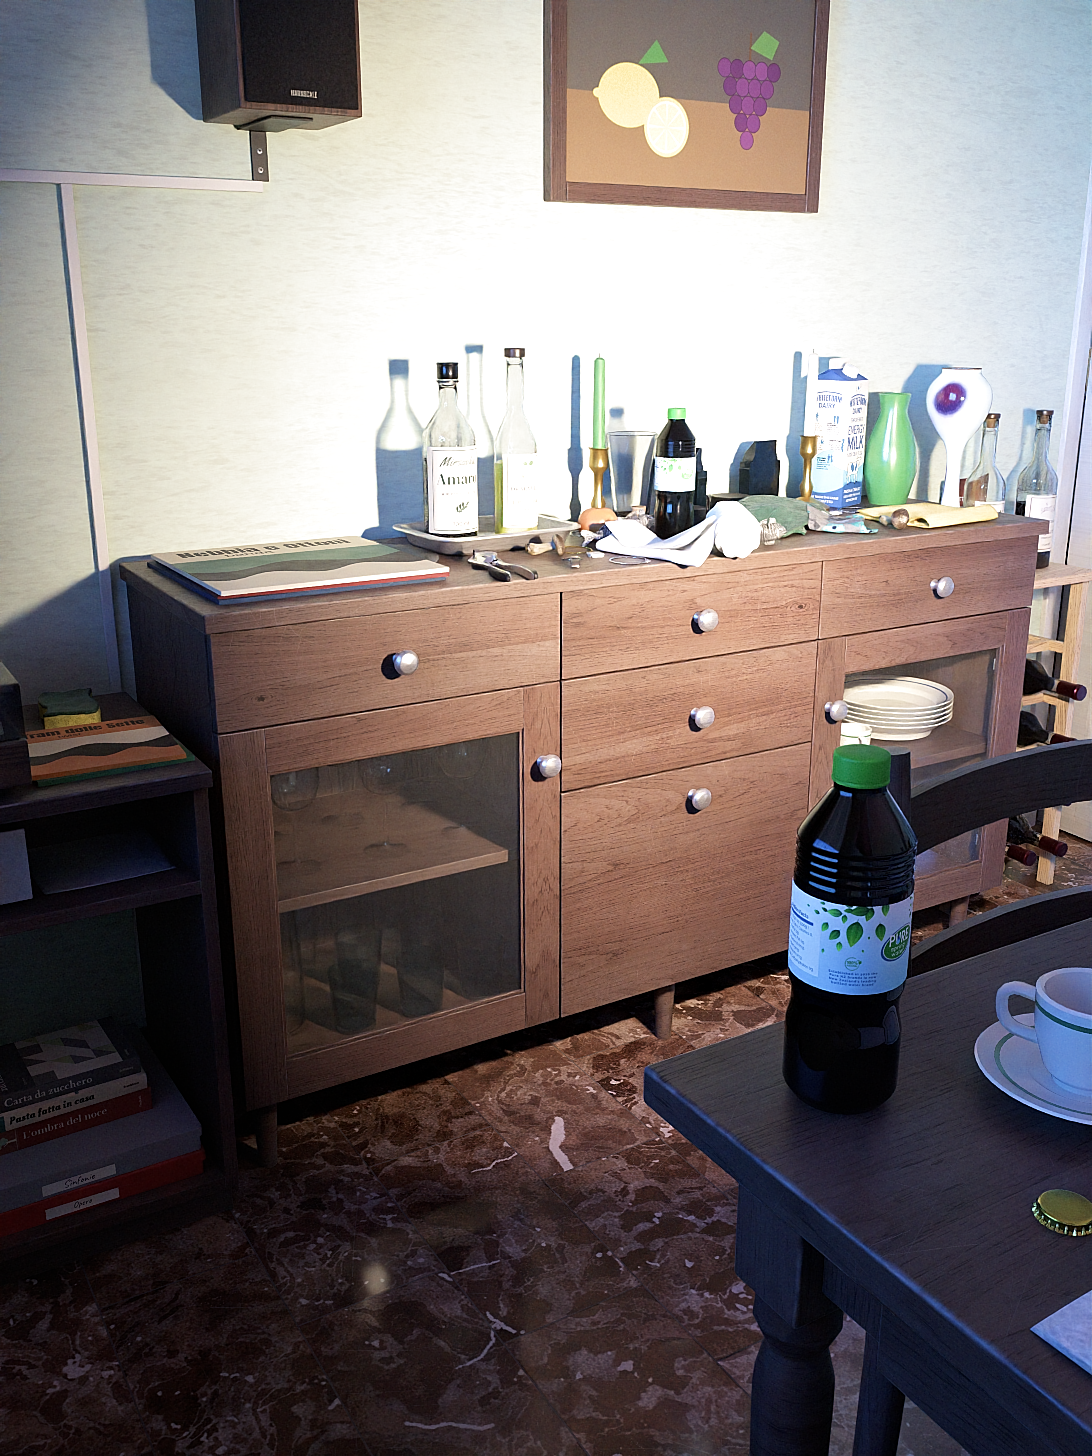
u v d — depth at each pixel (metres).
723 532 1.955
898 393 2.506
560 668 1.908
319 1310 1.649
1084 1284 0.610
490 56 2.050
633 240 2.258
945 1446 1.451
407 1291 1.680
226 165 1.895
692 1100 0.752
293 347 2.009
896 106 2.467
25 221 1.783
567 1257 1.741
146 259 1.872
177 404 1.944
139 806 1.884
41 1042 1.813
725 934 2.204
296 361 2.017
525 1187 1.880
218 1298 1.669
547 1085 2.127
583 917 2.040
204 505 2.001
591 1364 1.564
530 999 2.028
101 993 2.114
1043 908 1.051
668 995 2.233
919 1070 0.782
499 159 2.100
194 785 1.587
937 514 2.256
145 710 1.833
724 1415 1.491
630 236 2.253
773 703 2.128
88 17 1.760
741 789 2.140
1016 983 0.764
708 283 2.356
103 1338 1.604
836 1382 1.537
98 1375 1.548
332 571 1.782
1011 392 2.807
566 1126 2.020
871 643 2.205
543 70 2.098
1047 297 2.790
